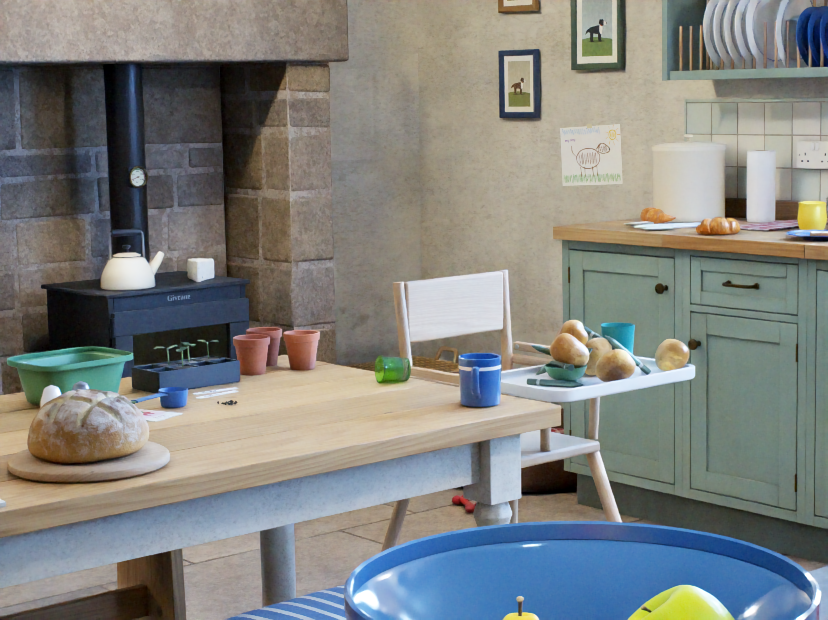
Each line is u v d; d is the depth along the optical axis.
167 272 5.892
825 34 4.992
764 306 4.781
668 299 5.054
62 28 5.235
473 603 1.158
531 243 6.349
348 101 6.541
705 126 5.645
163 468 2.749
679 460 5.083
